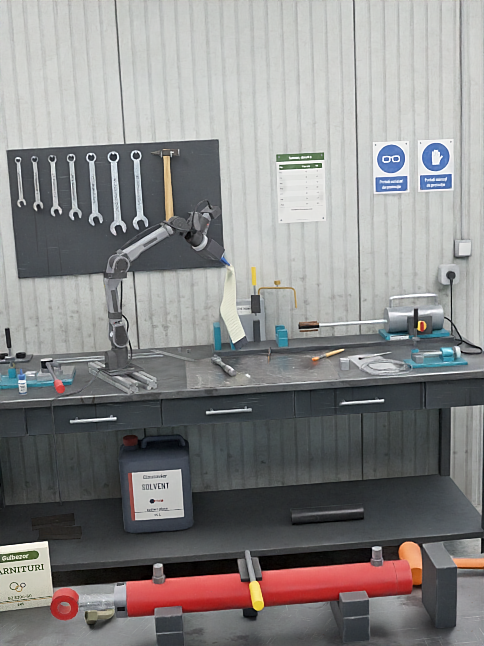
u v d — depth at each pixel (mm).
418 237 3986
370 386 3384
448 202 3964
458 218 3982
